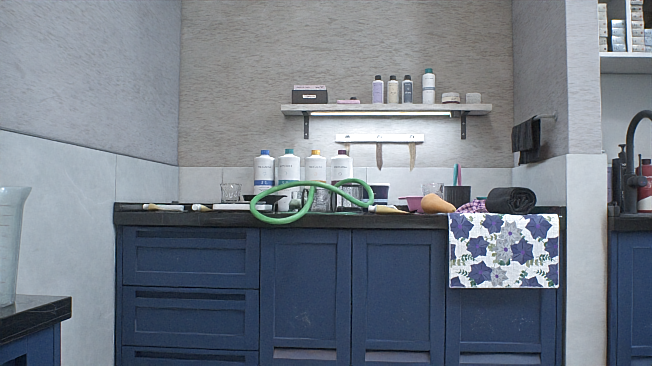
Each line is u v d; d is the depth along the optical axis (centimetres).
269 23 229.6
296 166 211.0
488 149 220.4
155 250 169.2
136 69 187.4
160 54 209.5
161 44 210.4
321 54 227.3
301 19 228.5
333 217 162.4
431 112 211.8
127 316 168.4
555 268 155.2
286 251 165.9
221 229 167.1
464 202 207.0
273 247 165.6
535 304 159.4
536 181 186.9
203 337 166.3
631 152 195.3
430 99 214.4
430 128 222.6
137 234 170.5
